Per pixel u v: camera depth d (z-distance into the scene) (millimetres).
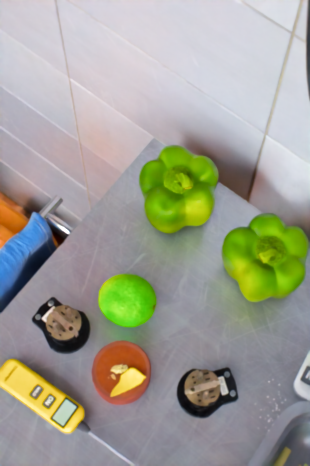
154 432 836
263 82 822
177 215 854
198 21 815
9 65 1242
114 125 1156
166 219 854
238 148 965
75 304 886
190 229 921
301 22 713
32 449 828
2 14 1114
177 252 910
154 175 864
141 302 836
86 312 882
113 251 909
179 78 929
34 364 860
